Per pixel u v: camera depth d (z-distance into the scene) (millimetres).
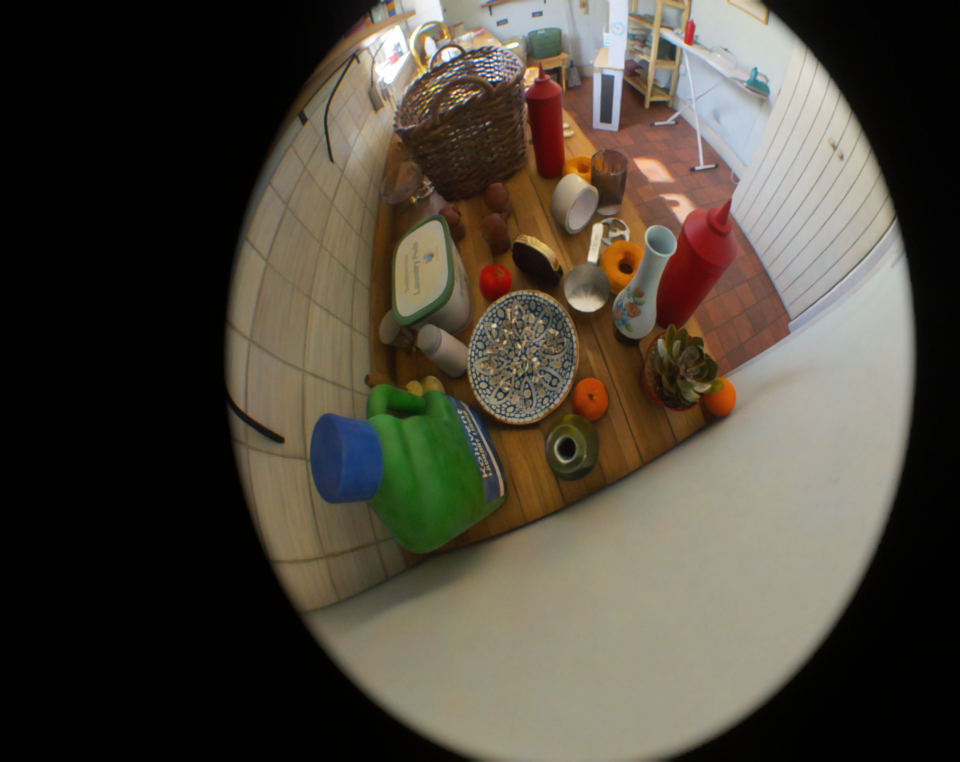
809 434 115
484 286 406
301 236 208
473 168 470
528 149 585
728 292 1451
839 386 124
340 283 310
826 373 171
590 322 431
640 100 2151
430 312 337
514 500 364
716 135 1770
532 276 452
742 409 321
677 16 1228
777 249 1294
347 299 326
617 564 132
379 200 487
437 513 177
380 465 146
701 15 999
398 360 436
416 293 347
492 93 340
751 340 1356
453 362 379
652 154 1838
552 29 1654
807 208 925
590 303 446
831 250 848
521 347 411
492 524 354
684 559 101
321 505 168
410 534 165
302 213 205
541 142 458
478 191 530
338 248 311
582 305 446
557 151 484
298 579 79
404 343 403
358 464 123
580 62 2170
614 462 375
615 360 418
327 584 120
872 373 83
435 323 377
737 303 1427
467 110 352
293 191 173
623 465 373
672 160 1817
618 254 435
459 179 475
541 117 405
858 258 652
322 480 107
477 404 408
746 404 331
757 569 62
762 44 713
